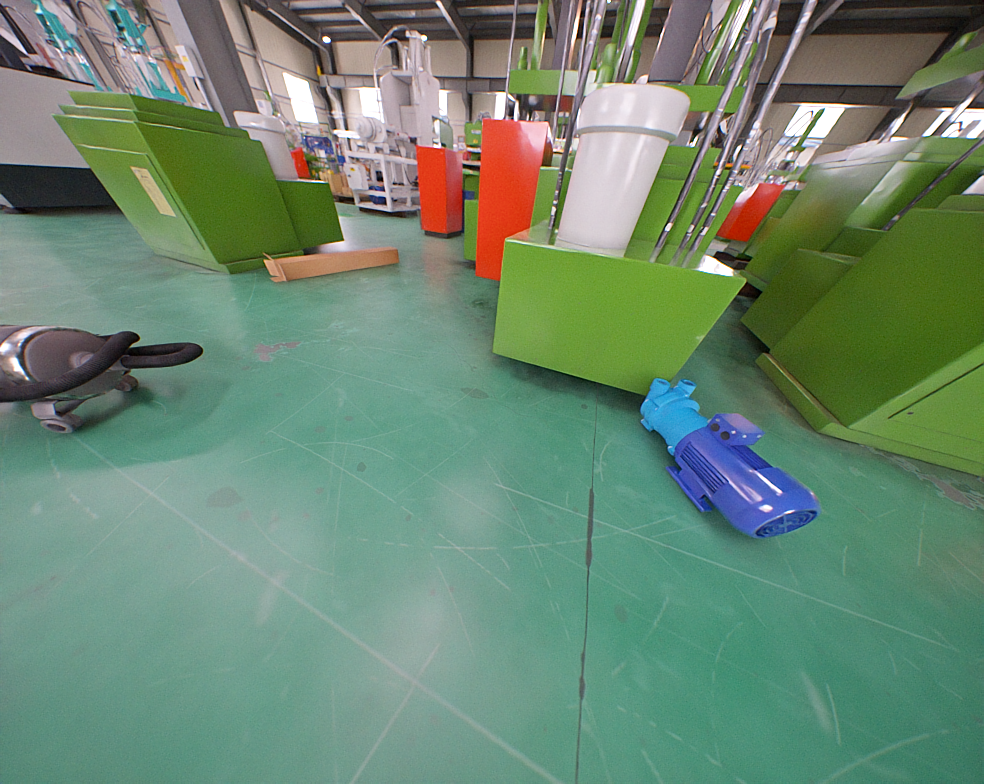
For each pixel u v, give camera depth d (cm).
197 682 38.7
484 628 46.2
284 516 57.6
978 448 80.8
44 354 60.2
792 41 62.4
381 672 41.1
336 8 1329.0
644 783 35.5
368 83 1583.8
